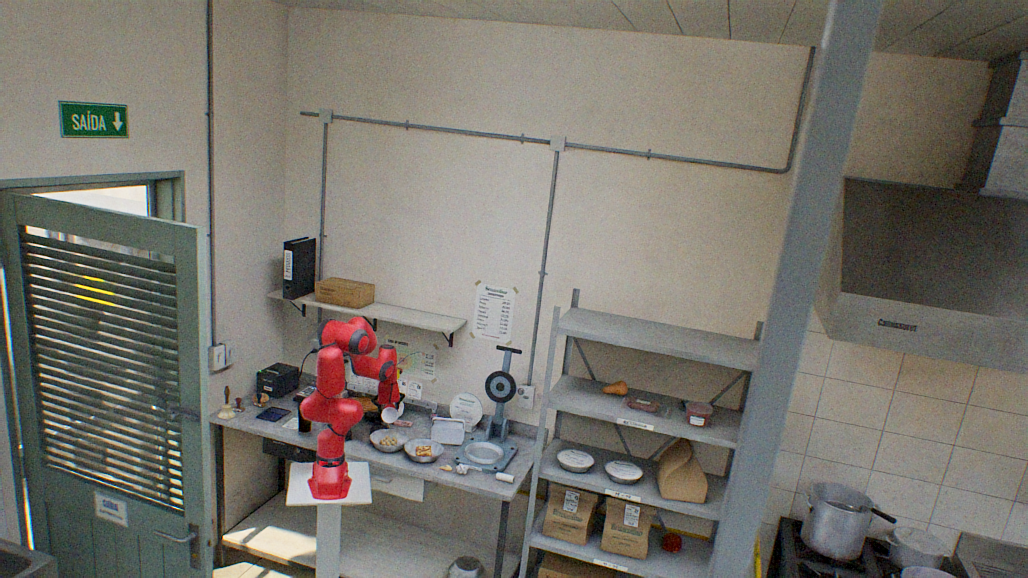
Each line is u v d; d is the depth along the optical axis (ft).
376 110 11.533
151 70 9.122
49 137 7.932
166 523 7.767
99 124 8.514
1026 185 8.201
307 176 12.215
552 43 10.438
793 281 2.584
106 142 8.671
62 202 7.148
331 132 11.872
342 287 11.798
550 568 11.169
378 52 11.277
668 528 11.651
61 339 7.740
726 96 9.905
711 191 10.285
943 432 10.110
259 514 12.764
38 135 7.801
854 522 9.664
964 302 7.029
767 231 10.188
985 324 6.924
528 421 12.103
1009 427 9.830
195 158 10.181
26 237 7.503
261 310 12.415
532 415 12.052
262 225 11.990
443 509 13.080
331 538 9.890
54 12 7.712
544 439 11.767
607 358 11.398
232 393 12.051
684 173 10.336
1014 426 9.807
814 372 10.451
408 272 12.087
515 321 11.719
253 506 13.292
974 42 7.708
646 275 10.877
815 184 2.481
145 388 7.418
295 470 9.968
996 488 10.079
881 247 7.591
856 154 9.591
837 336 7.374
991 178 8.290
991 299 7.023
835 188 2.465
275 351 13.066
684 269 10.681
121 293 7.271
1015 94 8.015
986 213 7.771
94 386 7.728
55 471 8.230
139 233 6.888
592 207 10.868
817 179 2.475
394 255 12.087
